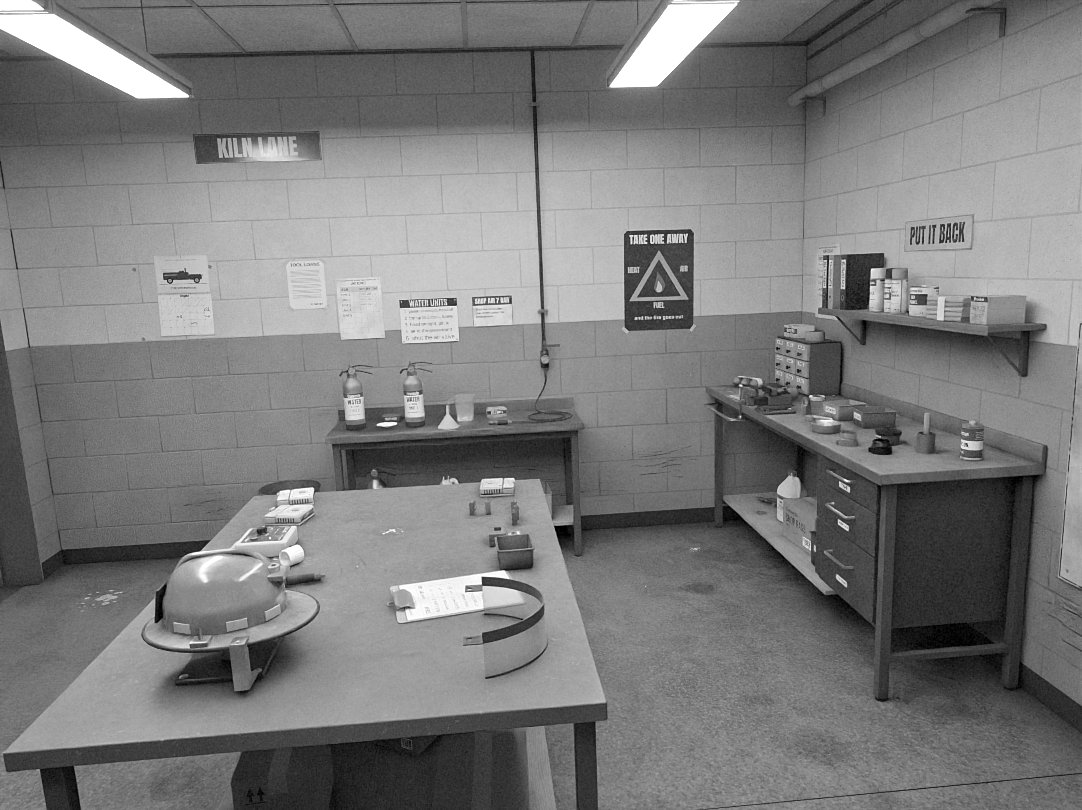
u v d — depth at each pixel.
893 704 2.897
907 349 3.638
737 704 2.938
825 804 2.384
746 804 2.398
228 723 1.448
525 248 4.600
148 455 4.624
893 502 2.780
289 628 1.595
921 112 3.423
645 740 2.740
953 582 2.906
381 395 4.678
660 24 2.775
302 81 4.336
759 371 4.851
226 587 1.569
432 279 4.584
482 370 4.703
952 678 3.056
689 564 4.312
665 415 4.849
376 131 4.415
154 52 4.203
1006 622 2.941
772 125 4.598
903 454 2.982
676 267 4.692
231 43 4.099
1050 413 2.742
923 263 3.470
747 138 4.596
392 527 2.524
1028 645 2.920
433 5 3.642
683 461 4.911
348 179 4.447
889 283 3.508
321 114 4.374
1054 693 2.792
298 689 1.557
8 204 4.319
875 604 2.898
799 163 4.650
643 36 2.939
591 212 4.595
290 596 1.737
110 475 4.625
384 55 4.349
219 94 4.312
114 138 4.305
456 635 1.760
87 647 3.616
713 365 4.819
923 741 2.671
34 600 4.184
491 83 4.422
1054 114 2.648
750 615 3.666
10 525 4.329
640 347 4.761
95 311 4.456
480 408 4.720
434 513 2.653
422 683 1.560
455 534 2.433
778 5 3.844
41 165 4.298
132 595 4.197
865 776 2.504
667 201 4.621
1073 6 2.544
